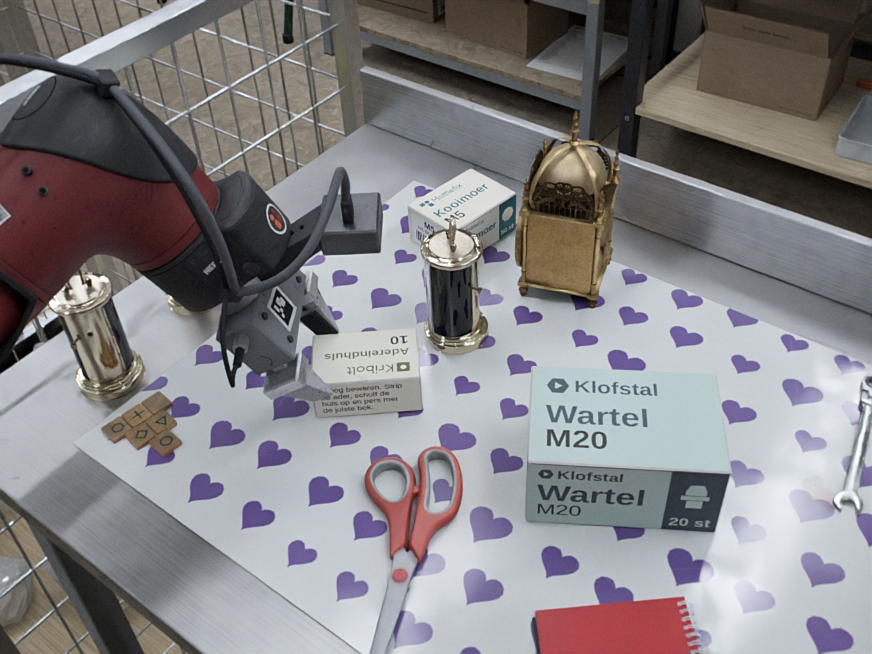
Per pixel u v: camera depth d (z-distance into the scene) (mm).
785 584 664
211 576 691
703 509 679
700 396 701
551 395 708
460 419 789
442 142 1080
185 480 755
